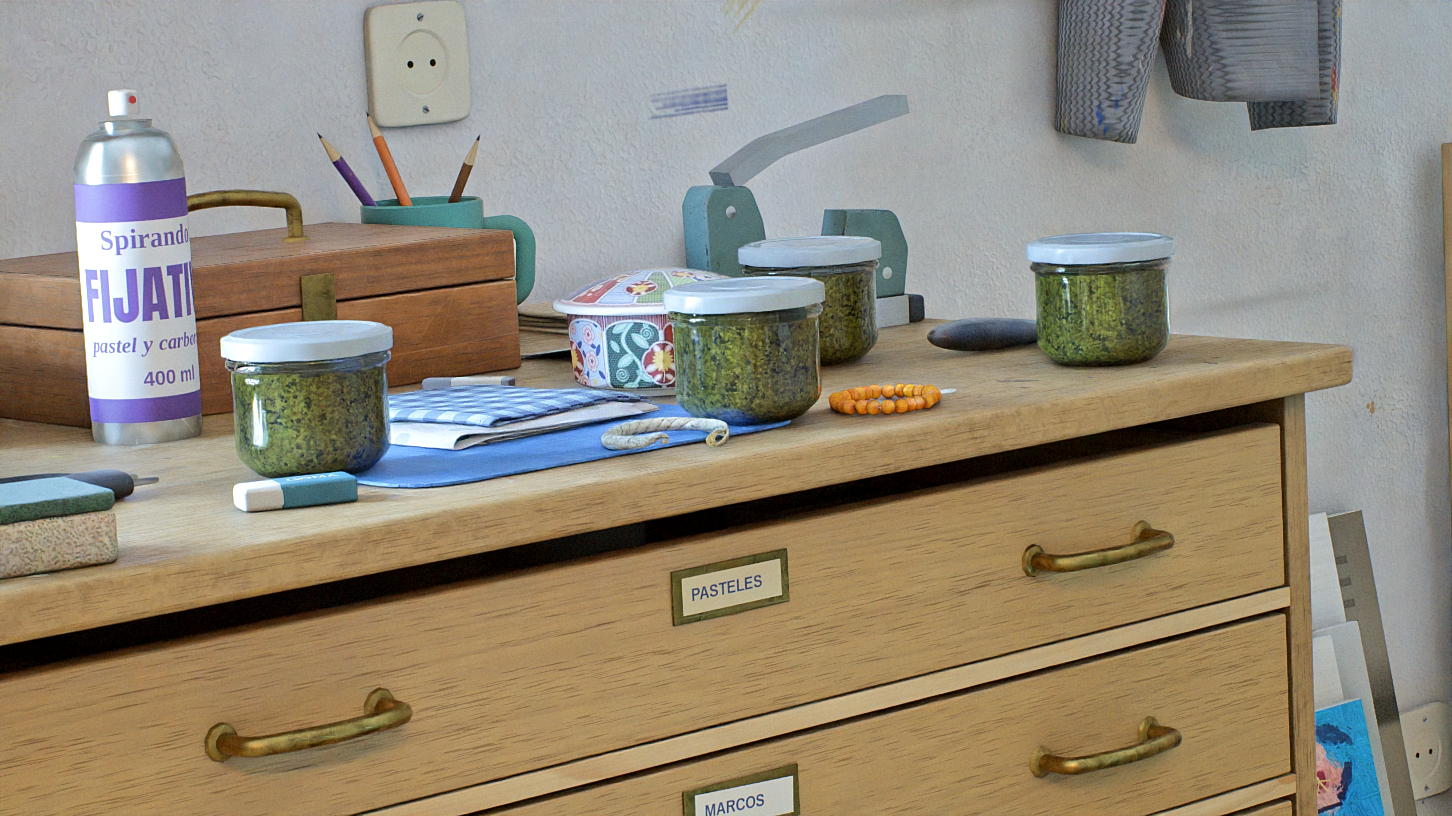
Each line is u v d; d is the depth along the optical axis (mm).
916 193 2821
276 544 1659
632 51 2621
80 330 2082
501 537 1744
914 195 2820
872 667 1958
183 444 1995
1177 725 2128
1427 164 3245
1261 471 2164
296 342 1795
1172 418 2069
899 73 2801
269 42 2412
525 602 1796
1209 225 3053
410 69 2481
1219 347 2186
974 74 2856
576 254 2598
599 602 1827
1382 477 3229
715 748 1886
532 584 1798
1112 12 2854
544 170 2574
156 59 2354
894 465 1918
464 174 2352
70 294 2074
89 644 2120
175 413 2008
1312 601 3099
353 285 2173
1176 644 2123
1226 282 3072
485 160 2538
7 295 2124
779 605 1910
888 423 1935
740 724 1897
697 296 1916
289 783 1708
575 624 1818
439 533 1719
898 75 2800
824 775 1939
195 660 1668
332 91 2448
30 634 1575
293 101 2428
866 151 2783
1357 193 3181
